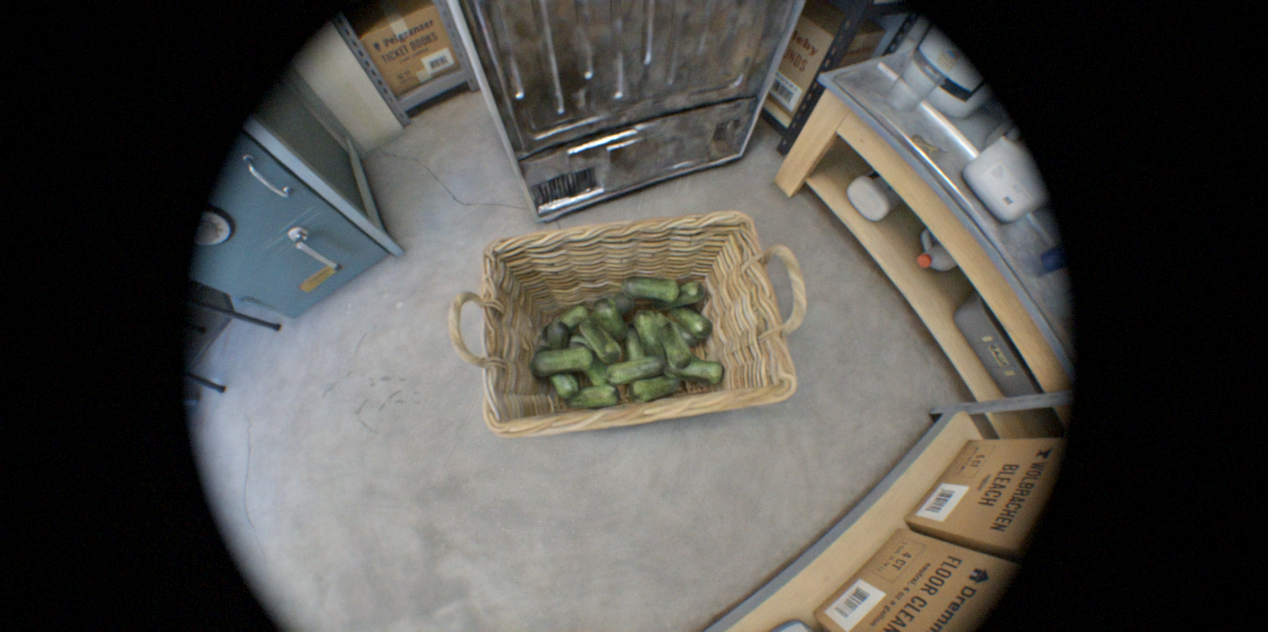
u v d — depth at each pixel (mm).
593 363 764
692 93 712
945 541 560
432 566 716
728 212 595
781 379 547
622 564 734
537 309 802
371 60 819
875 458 805
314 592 675
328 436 788
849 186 884
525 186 772
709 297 800
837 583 636
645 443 810
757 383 605
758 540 751
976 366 787
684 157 930
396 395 825
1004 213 522
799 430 823
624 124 740
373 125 987
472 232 958
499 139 1061
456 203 986
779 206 1006
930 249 813
